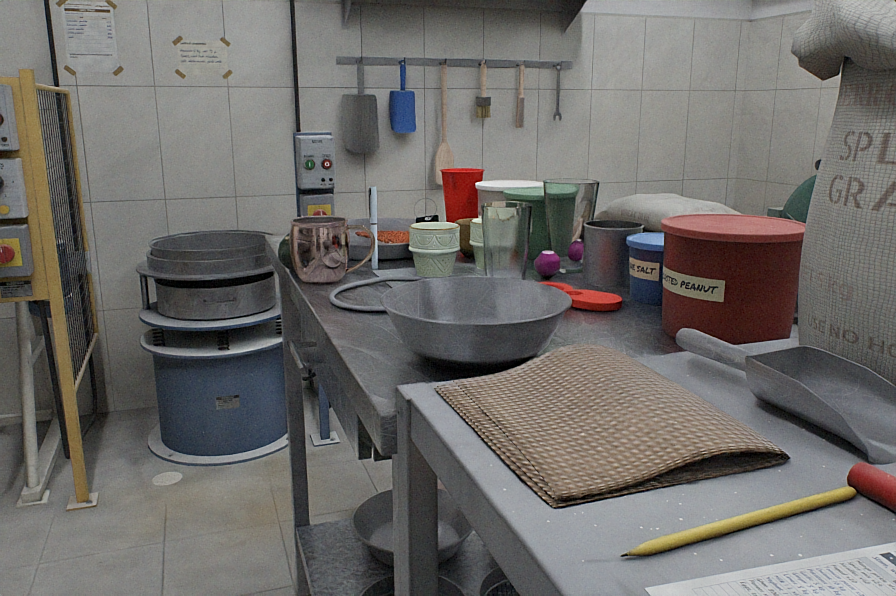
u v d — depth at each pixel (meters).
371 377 0.729
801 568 0.357
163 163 2.681
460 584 1.470
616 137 3.258
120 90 2.583
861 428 0.512
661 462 0.441
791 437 0.501
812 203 0.618
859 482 0.422
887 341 0.546
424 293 0.865
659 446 0.456
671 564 0.361
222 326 2.303
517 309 0.863
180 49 2.614
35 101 1.886
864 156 0.551
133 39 2.560
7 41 2.442
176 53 2.614
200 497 2.196
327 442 2.539
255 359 2.414
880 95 0.540
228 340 2.457
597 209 3.309
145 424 2.706
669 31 3.225
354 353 0.801
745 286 0.787
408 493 0.590
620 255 1.086
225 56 2.667
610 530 0.391
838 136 0.584
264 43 2.701
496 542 0.417
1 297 1.964
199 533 2.009
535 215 1.274
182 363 2.358
